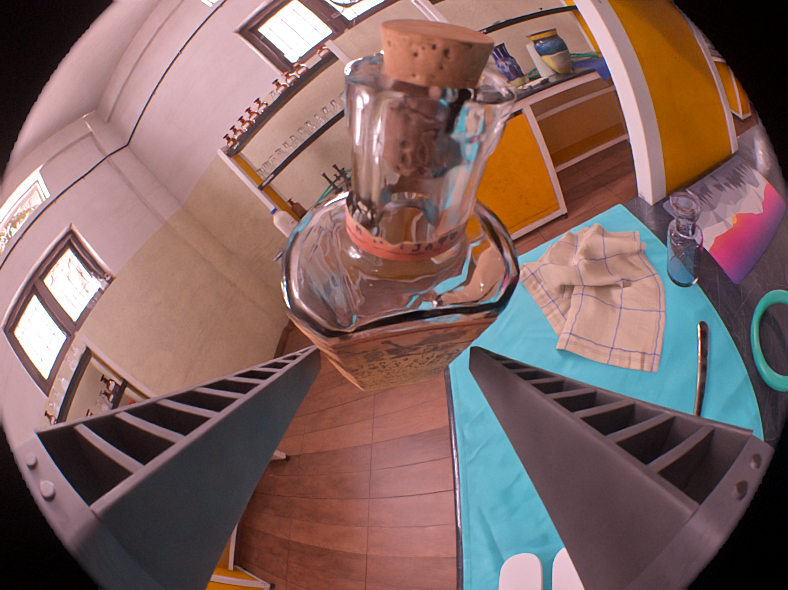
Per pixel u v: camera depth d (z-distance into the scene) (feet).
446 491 3.127
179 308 6.019
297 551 3.489
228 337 7.105
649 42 0.332
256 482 0.173
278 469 5.272
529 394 0.206
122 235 4.843
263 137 5.786
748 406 0.205
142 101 4.133
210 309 6.917
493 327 1.150
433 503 3.098
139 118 4.447
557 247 1.071
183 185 6.405
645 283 0.761
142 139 5.031
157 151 5.462
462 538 0.656
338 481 4.219
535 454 0.180
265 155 6.129
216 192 6.709
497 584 0.470
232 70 4.366
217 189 6.649
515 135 3.563
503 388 0.264
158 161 5.695
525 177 4.138
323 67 3.827
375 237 0.179
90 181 3.780
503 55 3.071
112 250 4.479
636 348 0.678
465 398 1.022
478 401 0.979
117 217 4.735
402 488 3.514
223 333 7.008
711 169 0.607
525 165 3.963
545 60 2.703
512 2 3.121
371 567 2.753
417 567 2.483
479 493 0.742
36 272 2.095
